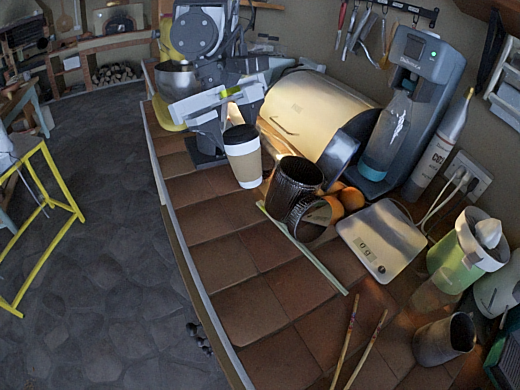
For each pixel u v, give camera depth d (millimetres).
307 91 664
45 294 989
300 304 357
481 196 427
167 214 504
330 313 347
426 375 252
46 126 2061
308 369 277
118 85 3452
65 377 701
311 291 375
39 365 685
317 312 347
